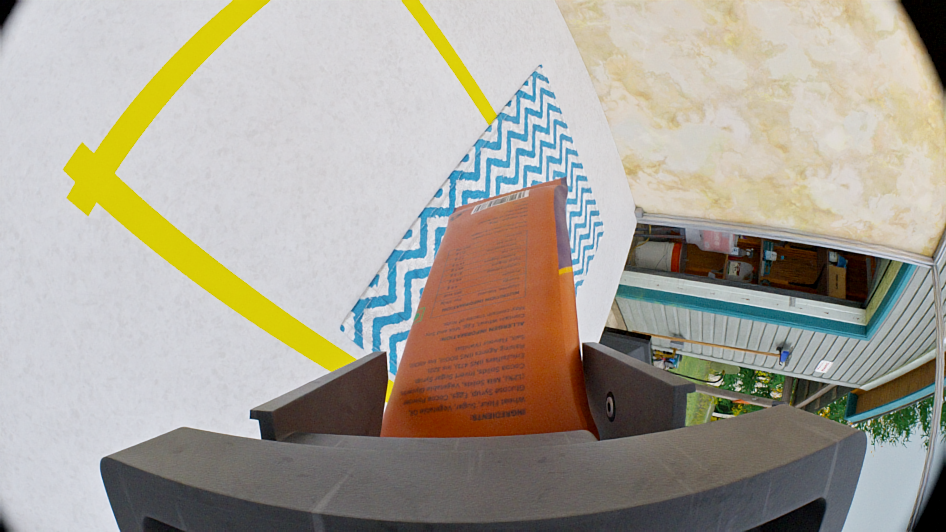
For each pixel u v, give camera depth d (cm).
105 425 19.0
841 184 49.4
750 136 56.6
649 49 54.3
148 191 20.8
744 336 249.2
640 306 294.3
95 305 18.6
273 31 25.1
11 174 12.0
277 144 27.7
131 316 20.8
